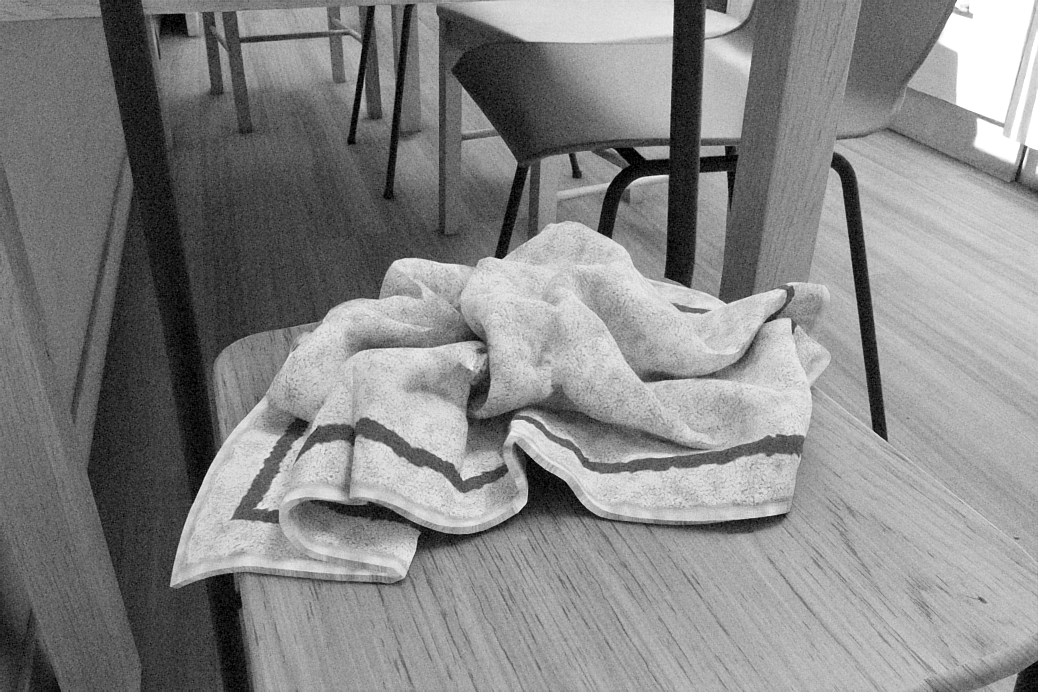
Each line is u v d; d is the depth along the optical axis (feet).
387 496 1.303
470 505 1.418
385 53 11.062
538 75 3.862
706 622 1.236
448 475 1.411
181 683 2.938
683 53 2.039
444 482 1.395
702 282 5.607
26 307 2.164
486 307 1.558
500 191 6.941
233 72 7.912
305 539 1.315
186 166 7.346
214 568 1.317
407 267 1.832
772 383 1.612
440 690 1.132
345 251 5.929
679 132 2.108
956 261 5.949
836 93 2.495
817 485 1.499
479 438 1.574
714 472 1.425
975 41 7.206
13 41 3.755
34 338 2.200
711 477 1.423
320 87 9.595
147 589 3.297
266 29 12.273
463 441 1.468
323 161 7.496
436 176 7.214
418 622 1.229
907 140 8.288
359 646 1.191
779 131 2.502
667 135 3.049
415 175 7.228
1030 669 1.357
